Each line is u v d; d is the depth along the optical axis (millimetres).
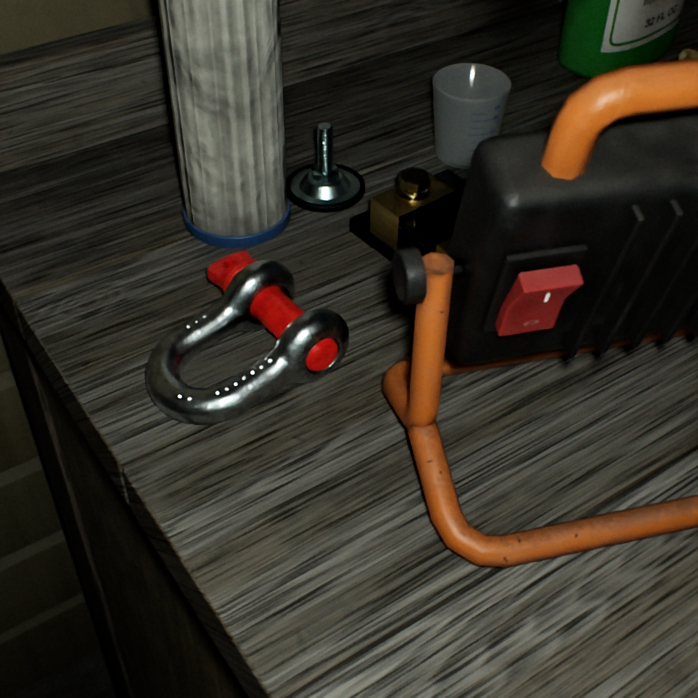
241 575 406
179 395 456
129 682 936
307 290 541
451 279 367
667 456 458
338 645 383
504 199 324
